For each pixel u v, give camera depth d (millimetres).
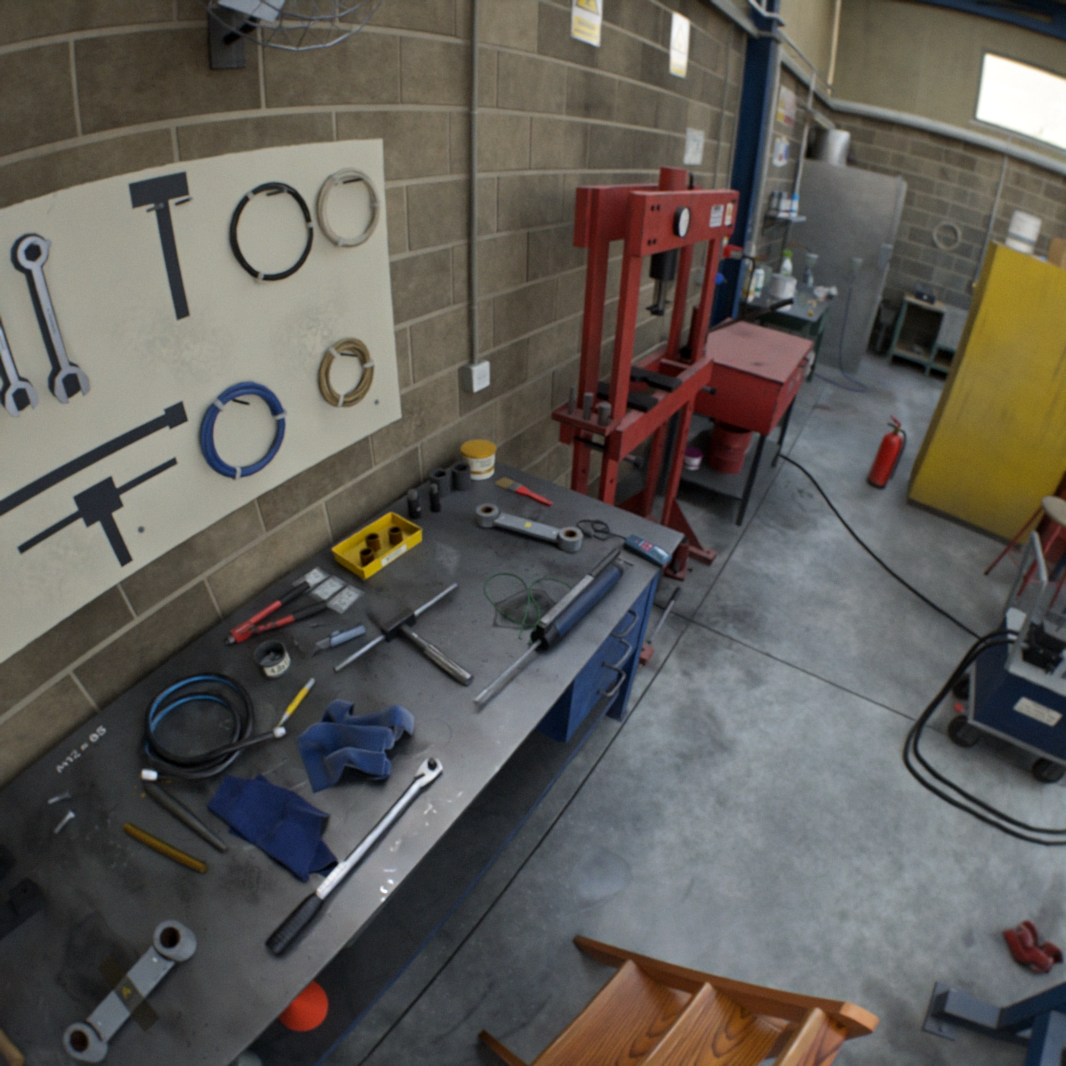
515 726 1164
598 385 2077
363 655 1295
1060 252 2227
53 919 721
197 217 918
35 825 857
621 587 1506
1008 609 1945
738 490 3206
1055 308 2348
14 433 779
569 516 1746
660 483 3392
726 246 3385
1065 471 2870
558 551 1614
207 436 1115
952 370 3134
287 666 1247
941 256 5290
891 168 5095
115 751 1027
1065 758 1703
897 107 4676
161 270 907
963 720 1984
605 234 1599
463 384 1894
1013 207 4491
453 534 1659
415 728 1149
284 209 1070
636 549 1599
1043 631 1671
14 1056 479
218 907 814
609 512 1769
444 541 1633
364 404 1521
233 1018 668
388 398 1590
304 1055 1079
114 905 775
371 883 886
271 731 1090
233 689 1191
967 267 5168
